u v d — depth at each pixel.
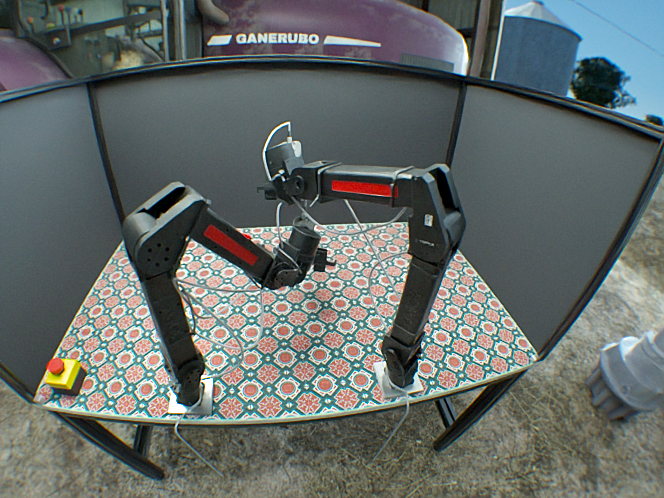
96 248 0.788
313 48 1.428
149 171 0.891
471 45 4.176
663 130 0.286
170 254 0.332
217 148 0.897
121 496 0.754
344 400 0.551
